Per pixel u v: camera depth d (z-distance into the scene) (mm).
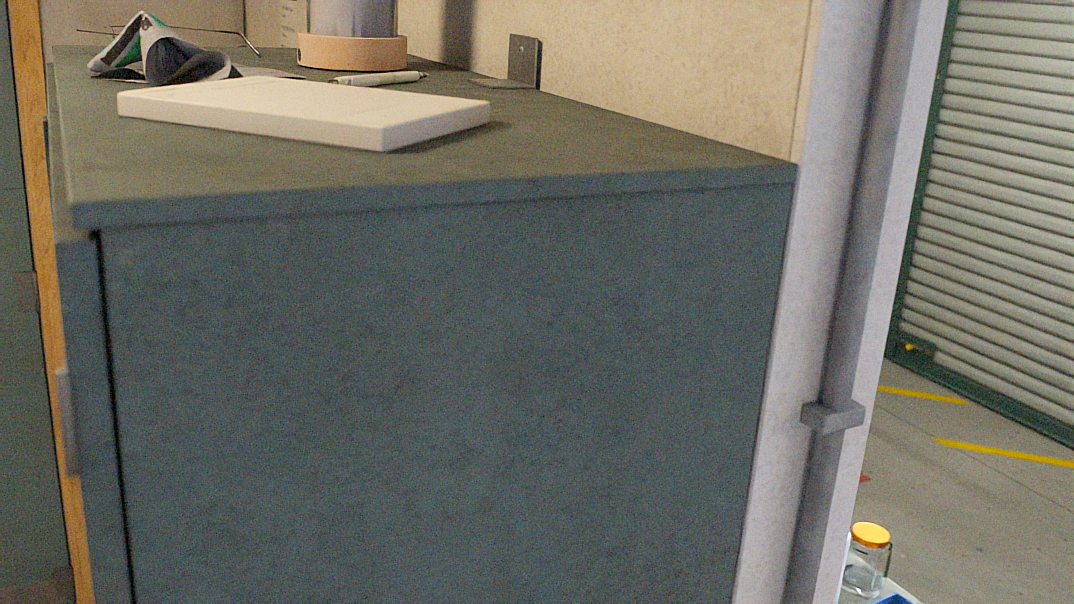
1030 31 3986
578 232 534
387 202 467
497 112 733
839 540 750
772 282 622
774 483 688
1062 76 3885
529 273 526
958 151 4373
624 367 582
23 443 2232
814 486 689
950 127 4407
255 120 570
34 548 2321
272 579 505
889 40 589
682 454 631
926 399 4388
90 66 815
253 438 475
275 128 565
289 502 496
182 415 453
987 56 4186
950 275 4480
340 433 499
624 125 708
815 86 588
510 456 559
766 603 728
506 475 562
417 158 533
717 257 592
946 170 4452
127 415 439
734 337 621
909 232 4650
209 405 458
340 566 524
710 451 643
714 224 582
